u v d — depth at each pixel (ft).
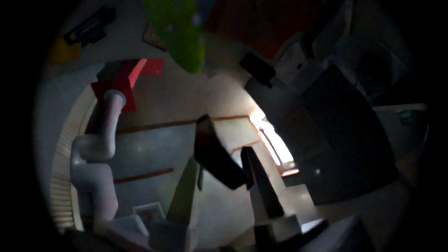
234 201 4.226
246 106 7.741
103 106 0.534
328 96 2.139
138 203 2.124
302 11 0.295
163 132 4.653
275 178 6.362
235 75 4.410
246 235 2.925
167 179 3.473
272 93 4.073
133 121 3.430
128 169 2.645
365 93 0.937
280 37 0.588
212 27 0.470
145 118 3.807
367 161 1.009
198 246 2.070
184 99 4.297
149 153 3.653
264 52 0.725
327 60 1.474
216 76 4.004
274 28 0.519
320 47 0.693
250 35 0.619
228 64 0.876
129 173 2.587
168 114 4.545
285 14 0.371
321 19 0.381
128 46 0.275
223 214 3.569
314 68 2.216
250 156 0.201
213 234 2.719
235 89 5.373
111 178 0.435
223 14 0.355
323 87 2.214
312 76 2.380
